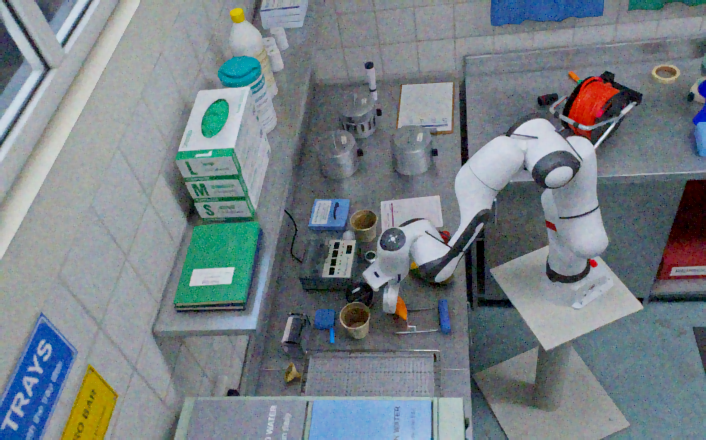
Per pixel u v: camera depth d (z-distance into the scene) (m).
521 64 2.671
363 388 1.827
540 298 2.090
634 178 2.256
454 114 2.585
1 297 0.924
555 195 1.746
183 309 1.360
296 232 2.281
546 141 1.563
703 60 2.541
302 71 1.860
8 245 0.946
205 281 1.364
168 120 1.461
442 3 2.515
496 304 3.035
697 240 2.950
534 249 2.629
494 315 2.999
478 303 3.053
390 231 1.704
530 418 2.650
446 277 1.721
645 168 2.256
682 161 2.252
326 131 2.633
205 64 1.688
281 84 1.834
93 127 1.167
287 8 1.979
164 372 1.397
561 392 2.564
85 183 1.135
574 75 2.609
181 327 1.336
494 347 2.893
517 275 2.160
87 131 1.148
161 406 1.378
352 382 1.843
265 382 1.926
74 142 1.109
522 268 2.175
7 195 1.018
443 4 2.519
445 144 2.480
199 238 1.448
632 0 2.351
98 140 1.181
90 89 1.177
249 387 1.859
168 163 1.452
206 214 1.505
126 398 1.242
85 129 1.142
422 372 1.832
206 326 1.328
